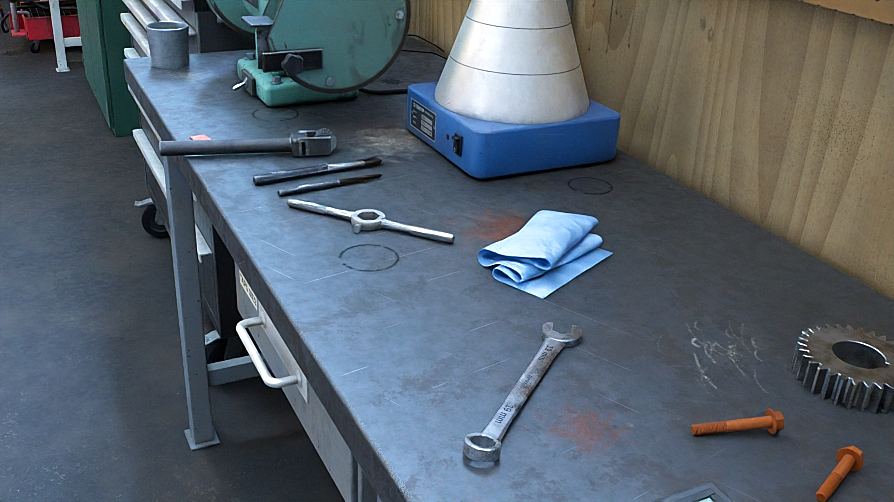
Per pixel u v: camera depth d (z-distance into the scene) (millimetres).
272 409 2234
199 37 1891
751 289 1005
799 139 1110
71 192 3382
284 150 1312
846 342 859
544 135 1266
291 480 2003
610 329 912
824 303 983
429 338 881
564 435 753
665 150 1344
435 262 1029
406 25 1422
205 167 1260
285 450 2095
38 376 2309
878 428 780
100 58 3835
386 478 710
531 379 811
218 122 1437
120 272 2834
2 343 2438
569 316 932
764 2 1124
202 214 2181
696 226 1154
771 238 1132
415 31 2064
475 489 688
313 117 1480
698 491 605
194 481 1983
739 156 1208
